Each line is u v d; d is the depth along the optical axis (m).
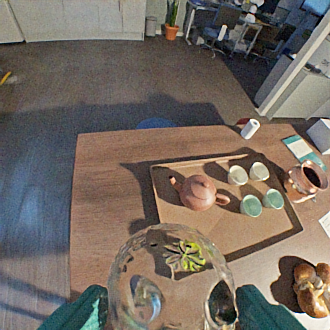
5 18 1.969
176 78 2.207
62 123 1.453
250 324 0.065
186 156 0.531
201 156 0.541
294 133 0.716
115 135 0.536
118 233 0.369
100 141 0.513
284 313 0.055
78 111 1.571
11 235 0.868
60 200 1.059
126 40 2.822
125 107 1.699
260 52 3.694
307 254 0.393
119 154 0.497
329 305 0.283
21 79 1.762
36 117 1.447
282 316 0.053
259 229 0.418
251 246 0.389
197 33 3.068
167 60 2.516
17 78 1.765
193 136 0.587
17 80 1.742
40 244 0.879
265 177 0.484
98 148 0.497
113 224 0.379
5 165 1.120
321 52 1.544
